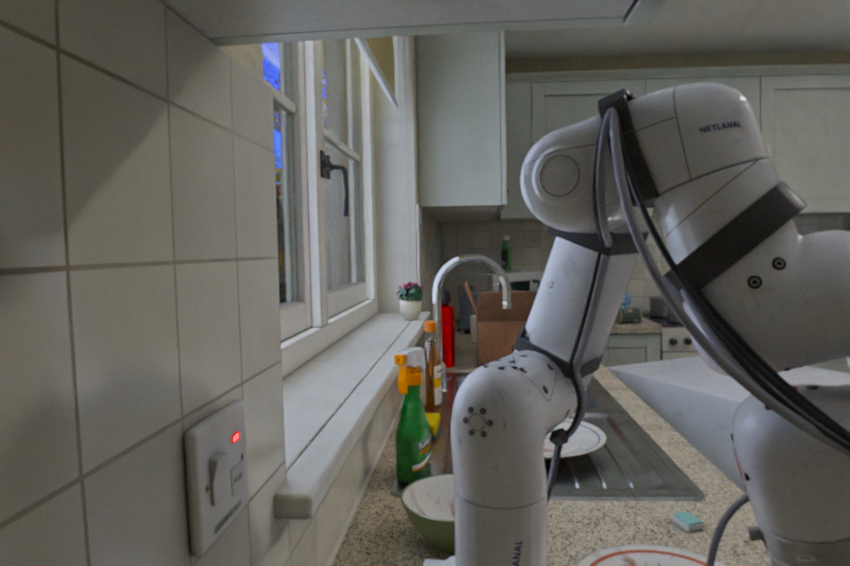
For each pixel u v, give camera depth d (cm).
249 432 48.7
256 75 53.9
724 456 162.5
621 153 37.8
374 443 109.5
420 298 189.6
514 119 314.9
